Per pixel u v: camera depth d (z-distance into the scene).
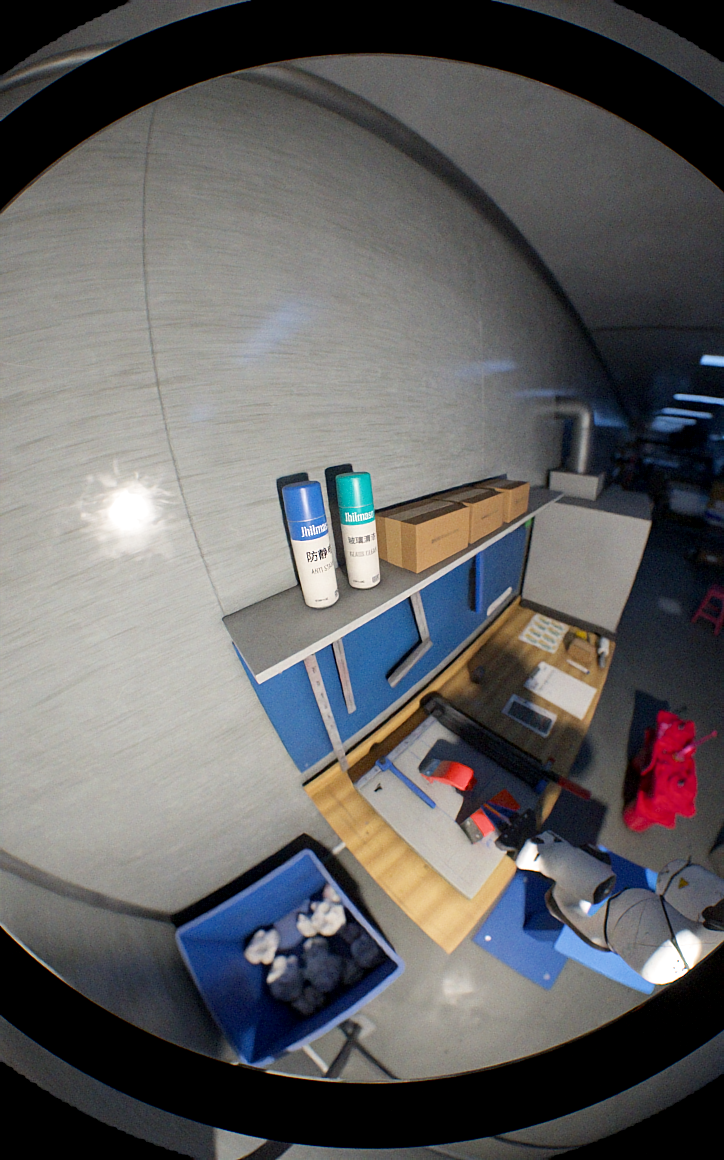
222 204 0.243
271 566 0.542
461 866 0.539
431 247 0.527
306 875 0.828
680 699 1.538
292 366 0.443
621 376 2.740
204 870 0.610
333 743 0.773
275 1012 0.362
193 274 0.279
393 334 0.557
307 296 0.406
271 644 0.420
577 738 0.859
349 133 0.261
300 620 0.474
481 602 1.095
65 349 0.213
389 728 1.000
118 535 0.343
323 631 0.441
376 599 0.515
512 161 0.348
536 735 0.915
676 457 8.358
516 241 0.738
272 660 0.387
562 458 1.747
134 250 0.208
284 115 0.179
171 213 0.208
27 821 0.251
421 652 0.951
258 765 0.658
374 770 0.831
